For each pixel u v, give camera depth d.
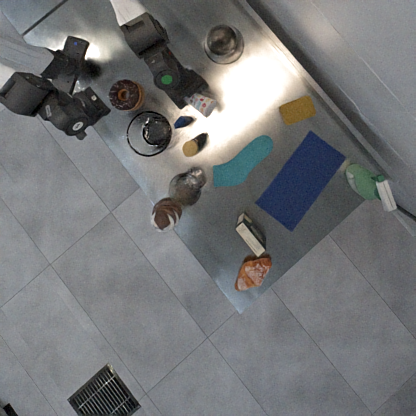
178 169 1.060
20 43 0.862
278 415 1.791
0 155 1.923
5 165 1.918
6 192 1.904
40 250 1.874
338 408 1.793
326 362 1.815
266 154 1.061
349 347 1.821
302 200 1.045
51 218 1.890
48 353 1.823
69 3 1.112
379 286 1.850
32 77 0.668
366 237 1.875
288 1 0.840
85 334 1.831
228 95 1.081
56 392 1.804
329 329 1.830
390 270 1.858
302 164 1.056
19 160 1.920
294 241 1.038
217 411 1.793
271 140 1.065
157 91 1.083
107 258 1.868
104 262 1.866
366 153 1.046
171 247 1.873
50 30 1.103
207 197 1.051
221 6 1.109
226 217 1.045
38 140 1.931
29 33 1.102
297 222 1.039
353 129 1.010
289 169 1.053
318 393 1.800
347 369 1.811
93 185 1.906
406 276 1.855
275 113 1.075
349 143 1.066
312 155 1.058
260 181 1.055
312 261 1.864
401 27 0.484
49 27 1.104
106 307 1.844
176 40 1.099
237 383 1.806
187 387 1.805
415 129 0.726
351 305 1.842
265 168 1.059
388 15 0.491
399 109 0.723
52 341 1.828
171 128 1.072
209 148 1.066
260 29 1.071
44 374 1.813
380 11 0.502
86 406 1.803
